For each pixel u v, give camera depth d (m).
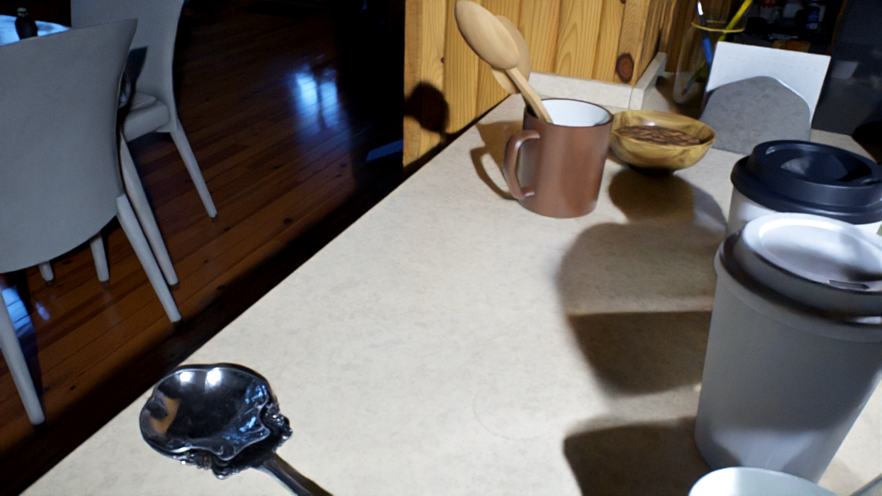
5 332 1.477
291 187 2.761
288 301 0.506
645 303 0.521
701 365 0.459
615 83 0.936
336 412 0.407
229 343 0.460
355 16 5.461
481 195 0.678
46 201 1.507
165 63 2.146
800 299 0.307
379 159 2.981
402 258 0.566
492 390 0.429
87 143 1.560
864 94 0.844
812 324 0.301
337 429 0.395
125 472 0.363
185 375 0.415
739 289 0.323
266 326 0.478
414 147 1.118
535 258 0.574
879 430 0.412
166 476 0.361
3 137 1.353
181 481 0.359
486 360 0.455
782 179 0.408
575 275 0.553
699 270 0.567
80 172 1.569
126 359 1.802
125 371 1.761
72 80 1.425
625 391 0.433
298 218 2.530
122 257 2.246
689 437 0.400
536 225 0.626
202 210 2.557
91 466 0.365
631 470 0.377
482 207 0.655
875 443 0.402
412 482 0.364
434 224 0.621
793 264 0.328
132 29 1.529
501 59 0.546
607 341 0.478
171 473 0.363
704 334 0.489
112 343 1.858
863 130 0.861
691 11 3.156
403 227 0.613
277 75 4.129
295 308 0.498
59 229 1.562
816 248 0.338
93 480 0.358
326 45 4.816
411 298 0.515
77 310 1.983
